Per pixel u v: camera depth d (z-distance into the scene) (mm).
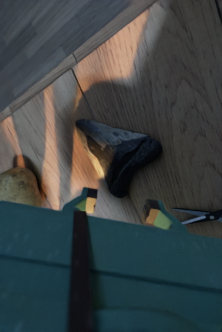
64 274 82
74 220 107
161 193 251
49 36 962
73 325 56
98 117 246
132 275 85
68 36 925
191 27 177
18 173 288
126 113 230
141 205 270
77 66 232
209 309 80
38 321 63
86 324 56
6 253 83
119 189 252
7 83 1171
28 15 964
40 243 91
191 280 89
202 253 106
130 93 219
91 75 229
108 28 229
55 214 111
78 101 248
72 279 70
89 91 238
